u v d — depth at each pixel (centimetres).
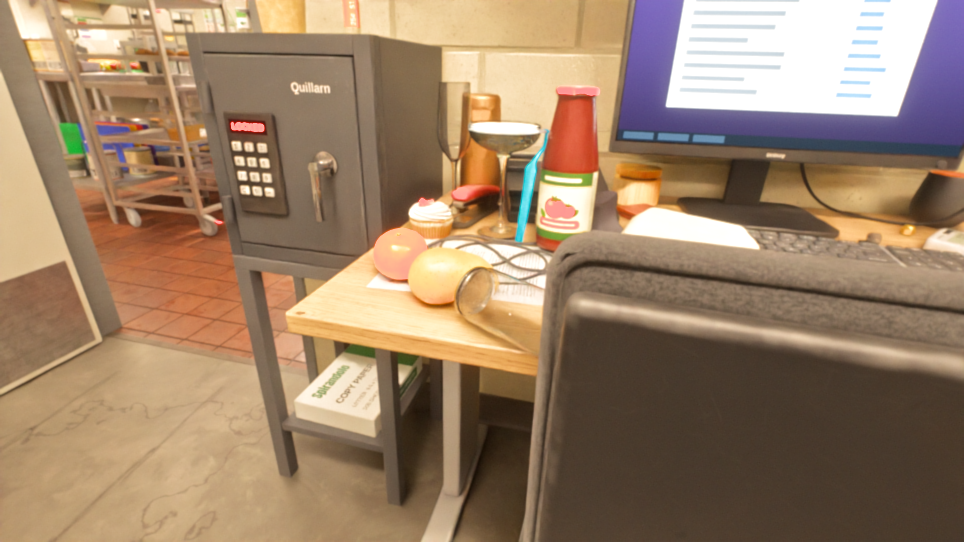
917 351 17.7
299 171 78.9
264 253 88.4
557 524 28.7
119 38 524.7
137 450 122.5
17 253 139.1
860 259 58.7
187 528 102.3
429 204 66.4
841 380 18.5
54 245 148.5
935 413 18.0
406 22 97.6
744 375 19.8
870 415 18.9
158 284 214.6
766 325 19.2
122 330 177.0
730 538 24.6
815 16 67.1
